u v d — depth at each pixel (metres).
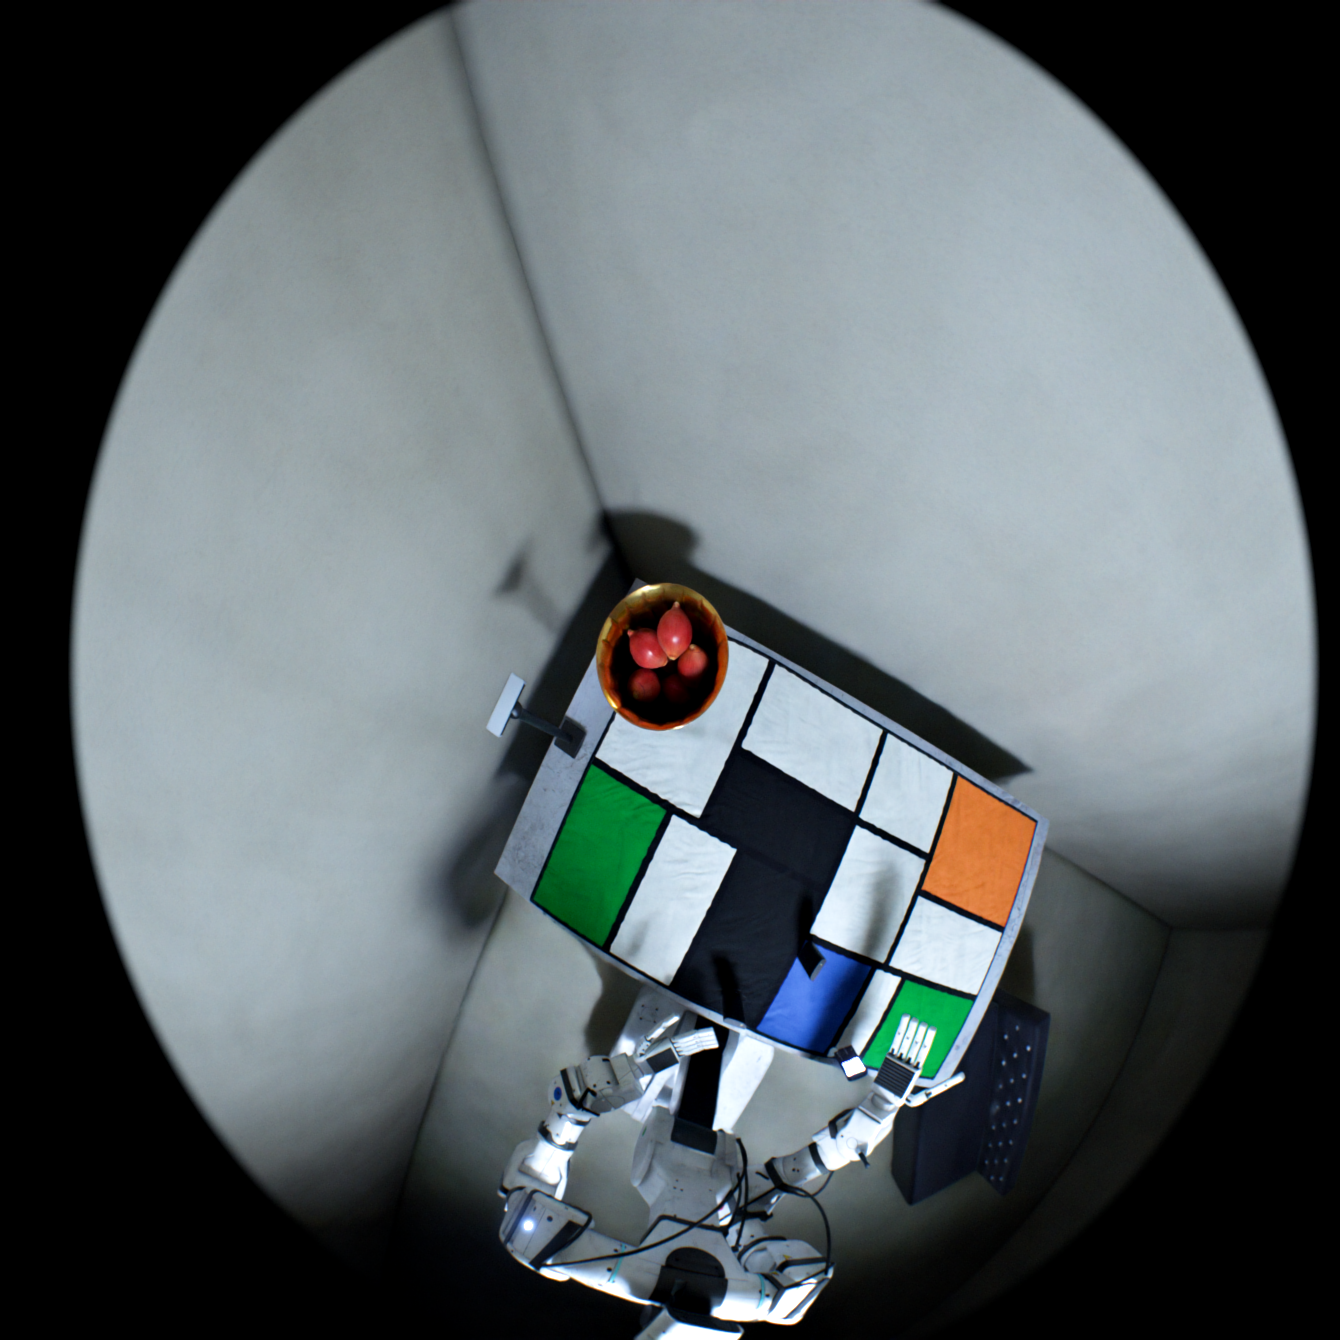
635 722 0.702
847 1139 0.404
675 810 0.843
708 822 0.833
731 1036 0.972
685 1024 0.977
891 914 0.751
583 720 0.904
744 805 0.839
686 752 0.874
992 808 0.791
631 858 0.819
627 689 0.797
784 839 0.815
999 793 0.799
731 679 0.912
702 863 0.811
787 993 0.720
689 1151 0.524
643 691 0.779
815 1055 0.668
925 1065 0.619
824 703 0.887
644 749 0.880
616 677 0.781
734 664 0.921
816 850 0.805
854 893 0.772
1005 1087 0.725
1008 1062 0.767
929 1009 0.669
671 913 0.784
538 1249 0.176
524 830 0.842
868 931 0.745
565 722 0.892
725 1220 0.359
